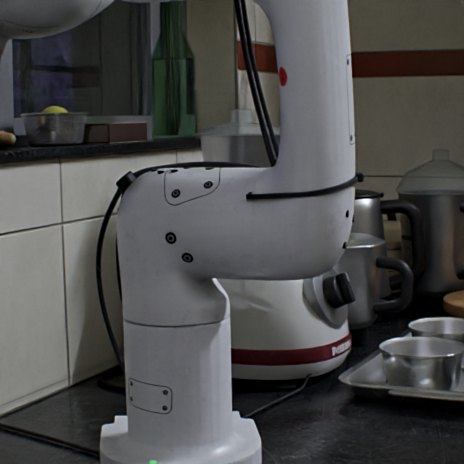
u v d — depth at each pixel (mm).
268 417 1086
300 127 653
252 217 683
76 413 1111
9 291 1108
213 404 732
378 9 1993
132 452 738
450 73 1948
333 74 654
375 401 1136
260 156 1232
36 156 1127
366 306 1414
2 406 1099
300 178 662
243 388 1208
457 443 976
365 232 1578
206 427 730
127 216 725
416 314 1635
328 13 645
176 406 722
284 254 682
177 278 717
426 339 1217
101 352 1289
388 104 2007
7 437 1023
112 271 1309
